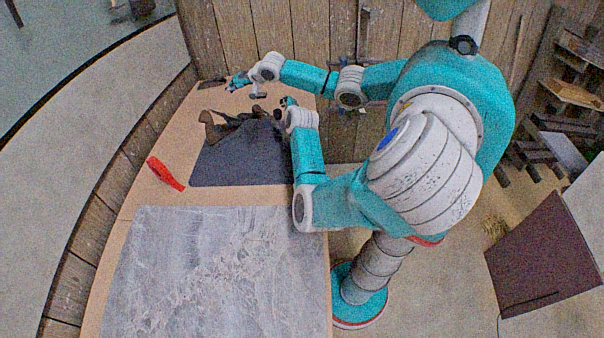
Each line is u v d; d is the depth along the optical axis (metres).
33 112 0.290
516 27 0.820
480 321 0.870
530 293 0.665
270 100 0.917
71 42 0.355
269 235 0.512
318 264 0.456
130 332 0.343
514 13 0.758
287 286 0.428
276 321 0.380
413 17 0.944
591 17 0.522
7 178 0.219
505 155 1.691
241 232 0.521
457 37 0.182
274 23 1.021
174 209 0.577
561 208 0.563
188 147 0.756
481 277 1.052
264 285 0.432
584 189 0.439
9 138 0.230
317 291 0.417
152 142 0.829
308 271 0.448
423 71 0.186
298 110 0.459
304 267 0.454
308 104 0.873
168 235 0.521
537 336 0.659
